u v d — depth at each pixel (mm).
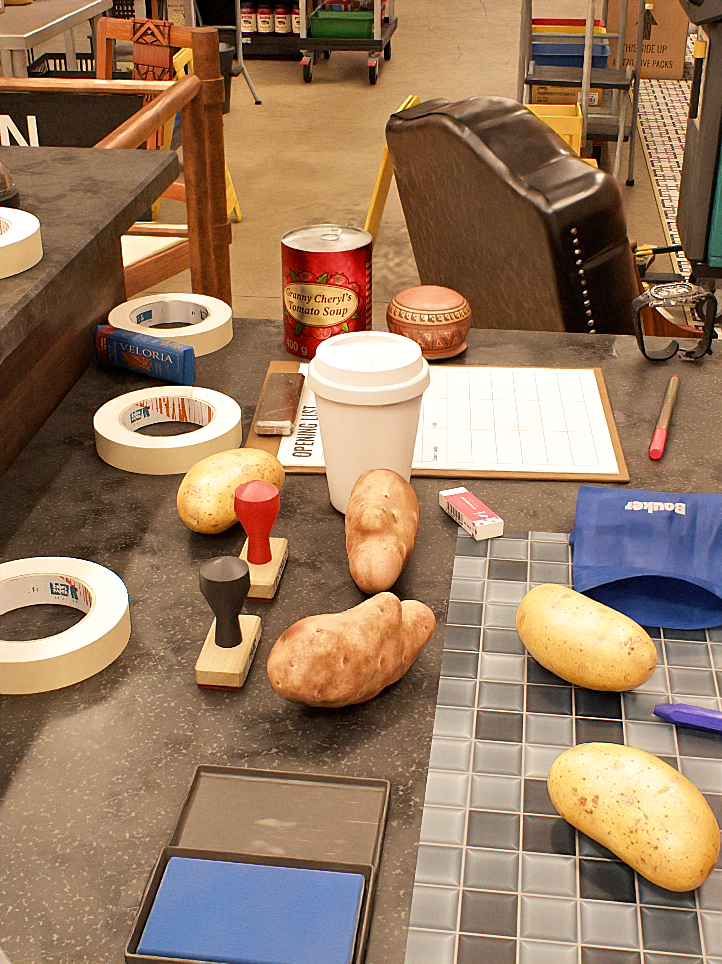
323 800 715
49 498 1026
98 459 1085
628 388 1211
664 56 6958
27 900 655
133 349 1222
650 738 764
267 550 905
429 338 1249
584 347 1299
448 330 1248
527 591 903
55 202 1151
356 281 1243
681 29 6877
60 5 4027
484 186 1508
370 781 722
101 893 659
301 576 924
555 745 758
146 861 679
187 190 2266
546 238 1409
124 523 991
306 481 1050
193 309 1349
